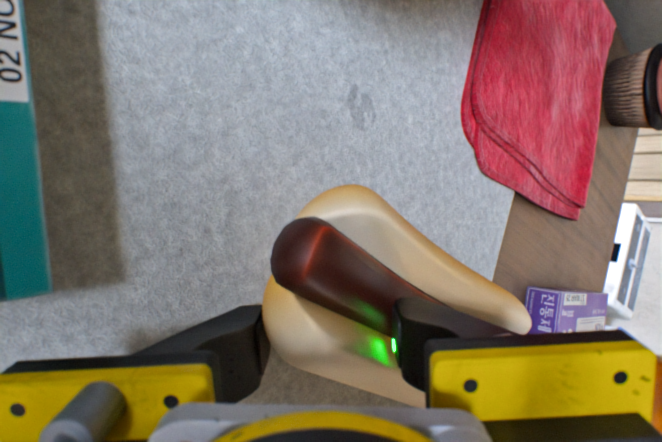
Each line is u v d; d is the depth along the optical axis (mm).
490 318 210
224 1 159
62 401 92
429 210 240
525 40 271
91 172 136
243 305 172
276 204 178
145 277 148
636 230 1452
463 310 203
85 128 134
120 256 142
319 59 187
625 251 1412
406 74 221
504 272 302
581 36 330
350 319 160
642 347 93
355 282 144
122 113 140
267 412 77
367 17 203
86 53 133
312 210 150
